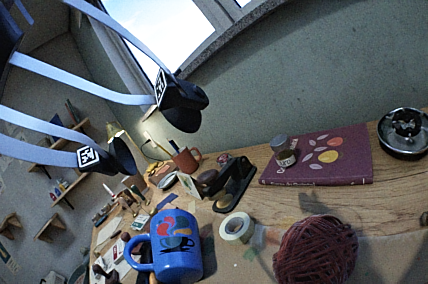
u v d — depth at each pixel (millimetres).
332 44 208
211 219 295
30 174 657
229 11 355
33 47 626
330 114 292
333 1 152
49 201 740
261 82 356
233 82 402
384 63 152
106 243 416
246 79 374
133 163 148
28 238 458
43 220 646
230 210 284
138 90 828
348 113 261
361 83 209
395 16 77
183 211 252
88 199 987
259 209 250
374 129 199
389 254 55
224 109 479
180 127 108
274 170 294
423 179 65
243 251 191
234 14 354
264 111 400
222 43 317
